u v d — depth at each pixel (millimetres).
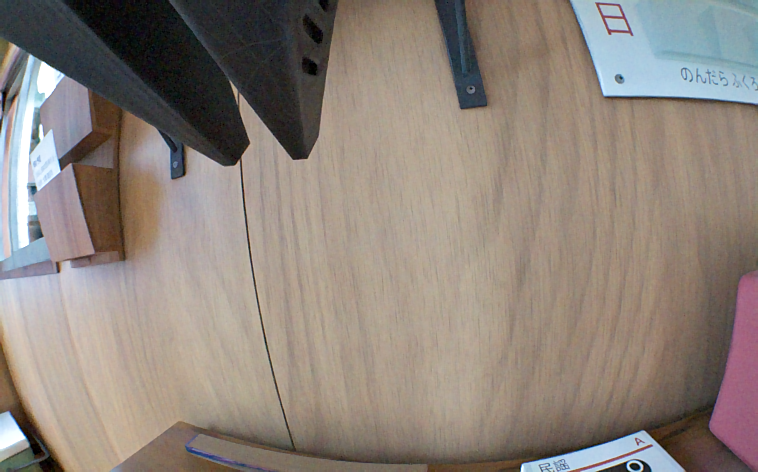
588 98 140
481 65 154
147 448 166
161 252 220
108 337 259
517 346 159
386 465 154
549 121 147
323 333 187
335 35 173
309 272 186
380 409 181
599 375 146
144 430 260
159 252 221
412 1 160
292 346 193
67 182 187
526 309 157
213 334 211
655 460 93
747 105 101
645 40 120
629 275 140
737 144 109
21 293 379
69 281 282
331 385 188
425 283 170
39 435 557
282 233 189
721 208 118
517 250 156
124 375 257
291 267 189
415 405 175
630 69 126
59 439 430
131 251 233
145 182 222
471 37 154
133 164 227
